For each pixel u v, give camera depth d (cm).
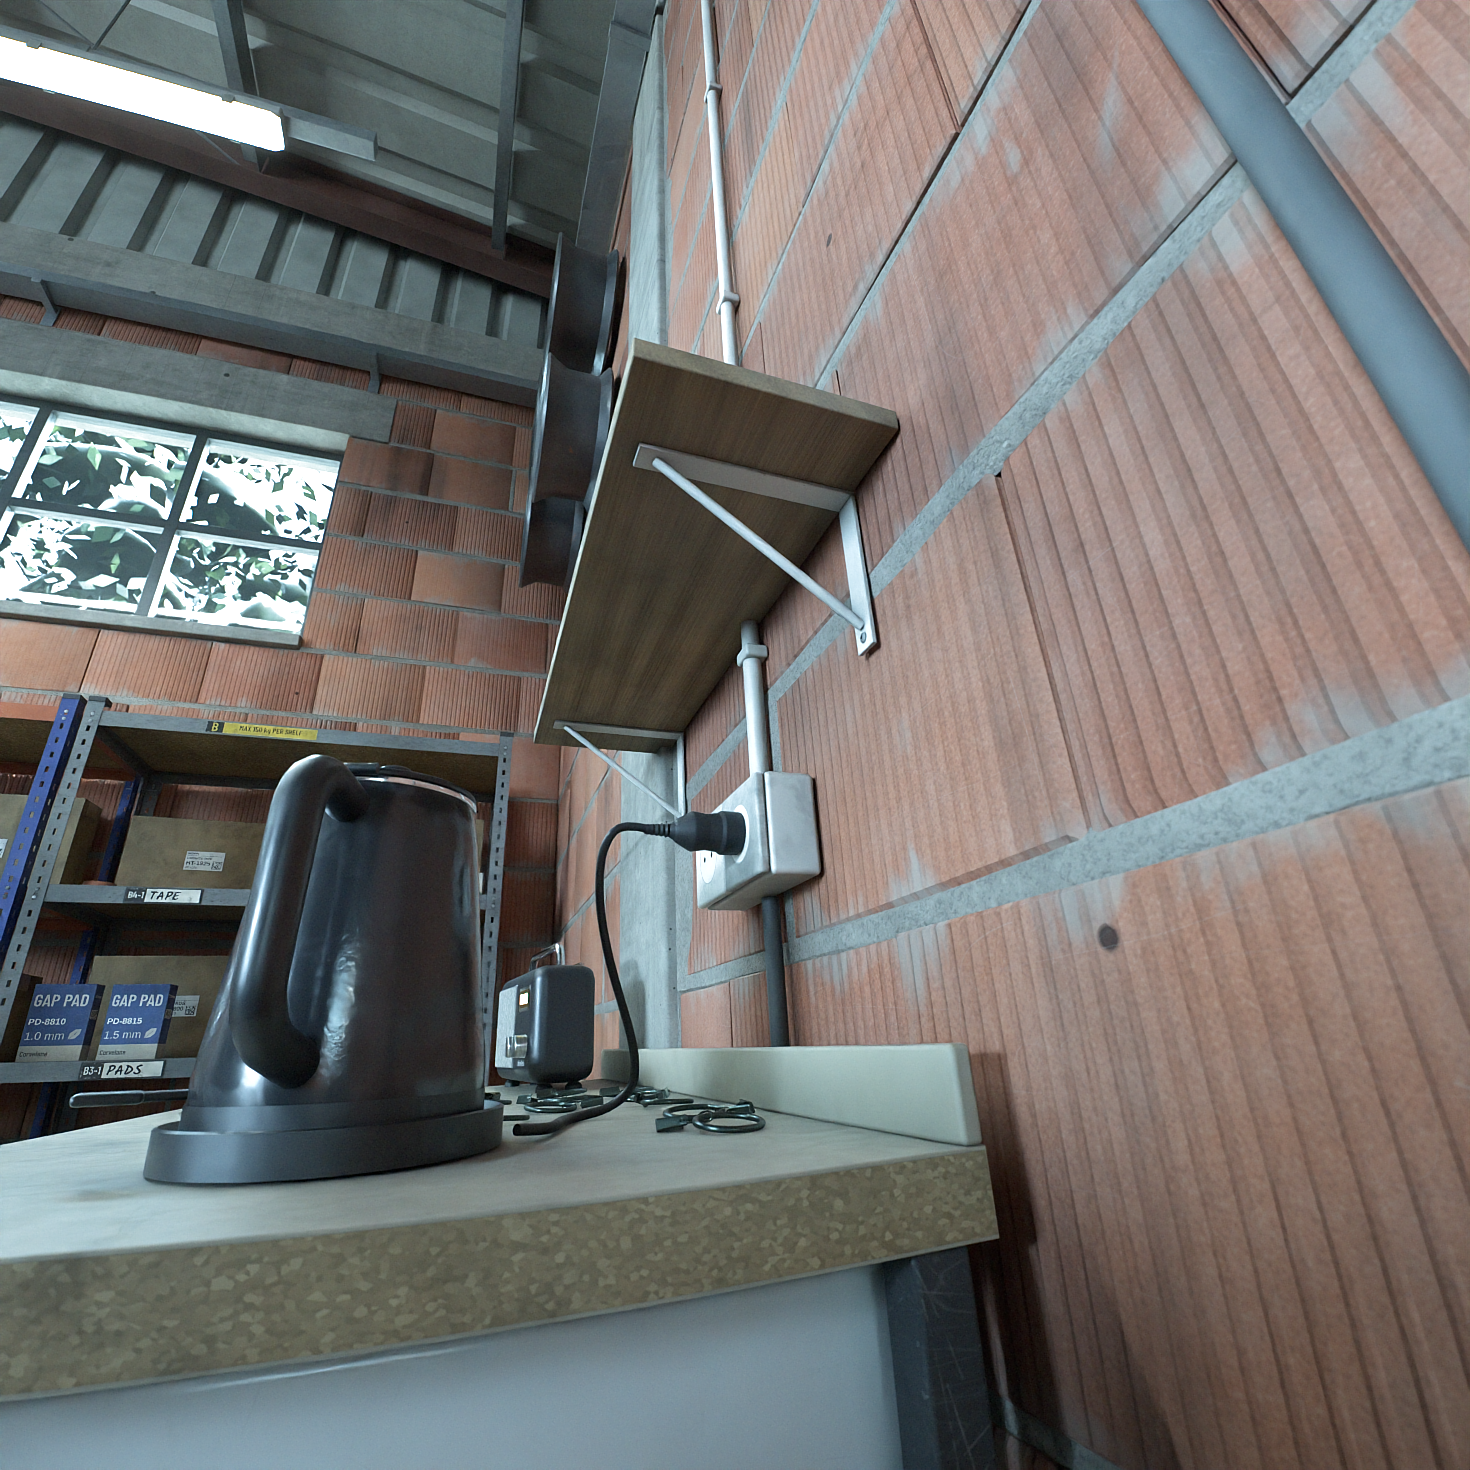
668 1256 26.3
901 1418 29.2
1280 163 24.0
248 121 173.2
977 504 42.8
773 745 69.0
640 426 49.9
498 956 227.4
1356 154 23.6
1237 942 25.6
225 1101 33.7
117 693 217.1
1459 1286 18.6
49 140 298.9
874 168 59.3
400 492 279.6
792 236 77.9
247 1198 28.5
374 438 284.4
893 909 47.8
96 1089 179.5
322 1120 33.6
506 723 258.5
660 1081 80.9
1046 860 35.2
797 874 56.4
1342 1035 22.1
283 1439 23.8
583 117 297.3
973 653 41.9
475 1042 41.5
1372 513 22.6
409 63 282.2
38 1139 52.3
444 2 266.0
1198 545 28.6
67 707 169.9
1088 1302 29.8
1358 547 22.9
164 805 210.2
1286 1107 23.4
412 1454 24.8
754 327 87.5
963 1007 39.6
